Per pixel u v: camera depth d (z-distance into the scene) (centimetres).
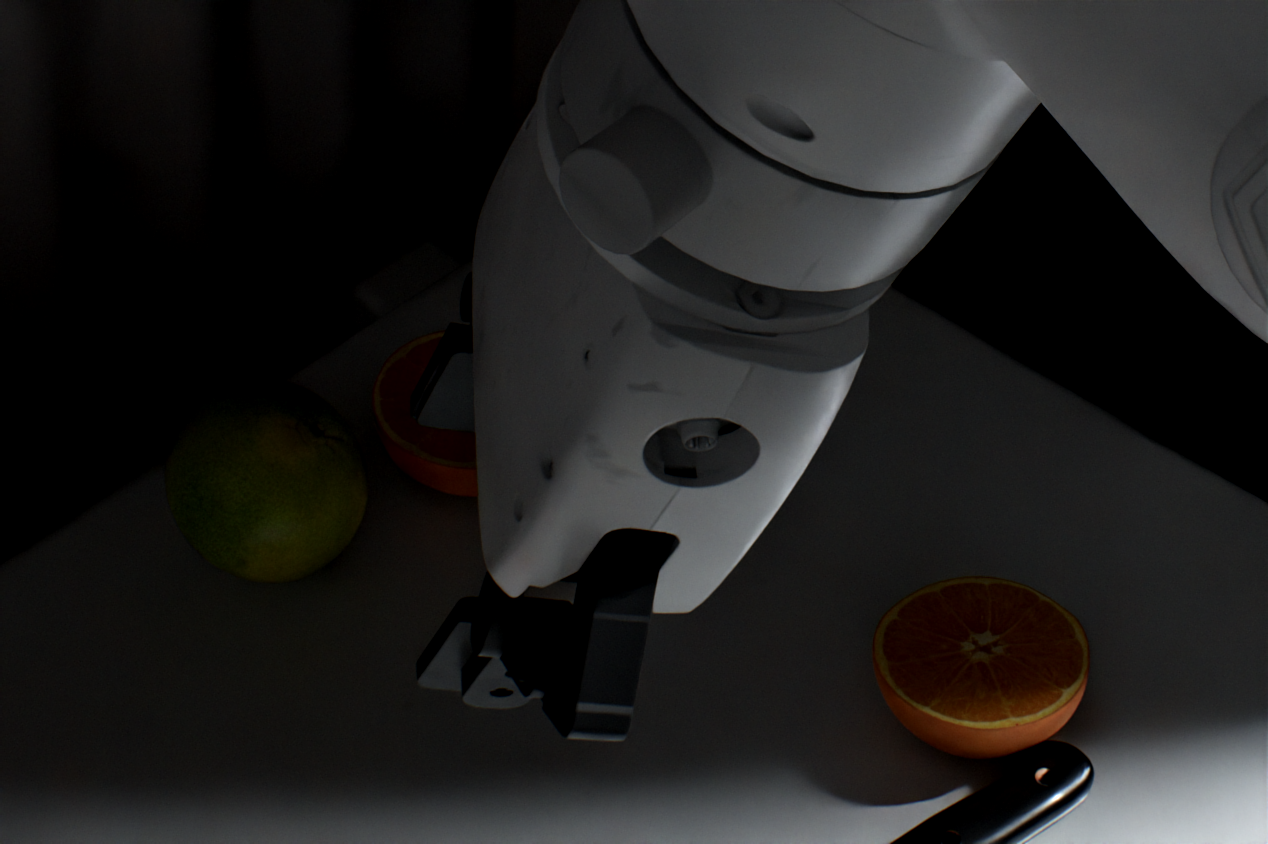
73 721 55.6
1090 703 62.8
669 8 29.0
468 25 85.5
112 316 75.1
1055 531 69.2
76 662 57.5
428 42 85.0
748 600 64.6
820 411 33.4
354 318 77.0
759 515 35.4
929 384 74.8
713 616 63.8
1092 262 89.3
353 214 84.3
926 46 27.3
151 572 61.2
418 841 54.5
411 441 64.0
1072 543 68.8
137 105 71.5
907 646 60.4
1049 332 92.8
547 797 56.7
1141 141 24.8
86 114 69.3
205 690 57.7
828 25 27.3
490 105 91.6
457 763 57.2
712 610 64.0
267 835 53.7
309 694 58.3
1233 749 61.8
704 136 29.4
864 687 62.1
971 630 61.1
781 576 65.7
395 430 64.3
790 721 60.6
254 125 78.5
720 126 29.4
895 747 60.3
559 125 32.7
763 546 66.7
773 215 30.0
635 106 30.1
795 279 31.3
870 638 63.9
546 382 34.5
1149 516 70.4
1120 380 91.3
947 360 76.1
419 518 65.3
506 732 58.5
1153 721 62.4
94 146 70.6
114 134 71.6
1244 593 67.8
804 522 67.9
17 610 58.7
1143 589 67.4
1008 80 28.3
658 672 61.4
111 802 53.5
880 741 60.4
